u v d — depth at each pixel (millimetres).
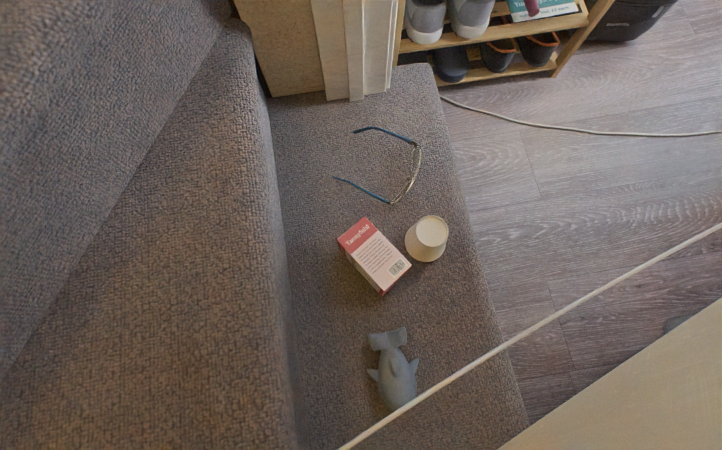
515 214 961
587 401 596
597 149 1012
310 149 775
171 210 514
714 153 1009
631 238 945
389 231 727
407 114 798
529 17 893
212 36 581
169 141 543
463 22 840
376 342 618
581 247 938
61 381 455
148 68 488
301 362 661
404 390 606
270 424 445
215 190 522
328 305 688
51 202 429
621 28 1038
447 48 1008
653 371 572
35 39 345
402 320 681
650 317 893
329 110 800
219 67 577
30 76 346
